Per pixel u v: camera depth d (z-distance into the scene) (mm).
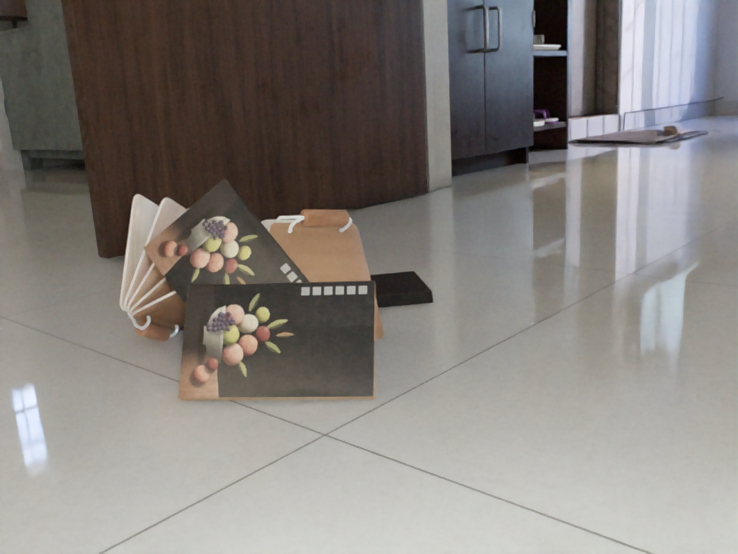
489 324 835
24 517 491
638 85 3910
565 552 423
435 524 457
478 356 738
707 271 1008
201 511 486
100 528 473
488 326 828
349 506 482
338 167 1643
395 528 455
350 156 1666
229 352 661
